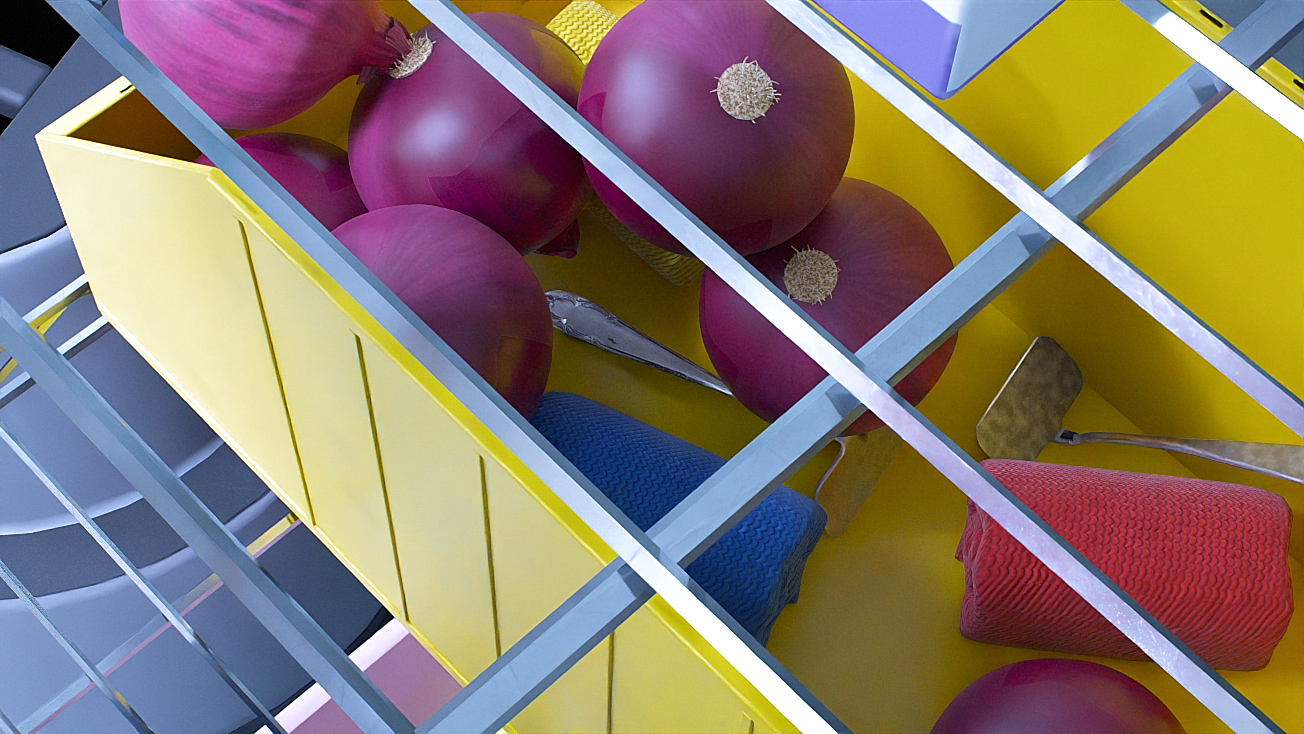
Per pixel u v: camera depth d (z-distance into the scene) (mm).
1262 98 226
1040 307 680
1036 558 599
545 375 599
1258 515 606
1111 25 568
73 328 966
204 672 1154
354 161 626
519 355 582
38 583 1059
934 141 666
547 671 196
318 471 607
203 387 650
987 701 567
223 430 665
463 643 603
